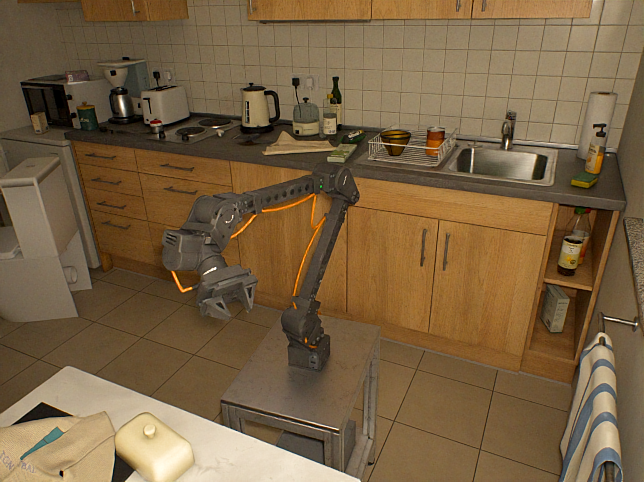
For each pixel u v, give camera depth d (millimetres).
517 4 1766
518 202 1805
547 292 2191
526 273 1903
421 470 1752
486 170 2224
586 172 1881
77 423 997
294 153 2206
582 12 1694
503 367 2197
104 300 2808
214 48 2752
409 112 2424
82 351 2399
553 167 1932
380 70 2401
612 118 2062
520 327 2008
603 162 1986
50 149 2772
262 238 2415
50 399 1078
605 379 998
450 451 1823
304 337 1281
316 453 1527
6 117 2998
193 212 964
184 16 2711
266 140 2413
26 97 2973
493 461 1779
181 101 2806
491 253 1932
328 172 1208
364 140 2379
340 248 2236
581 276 1932
